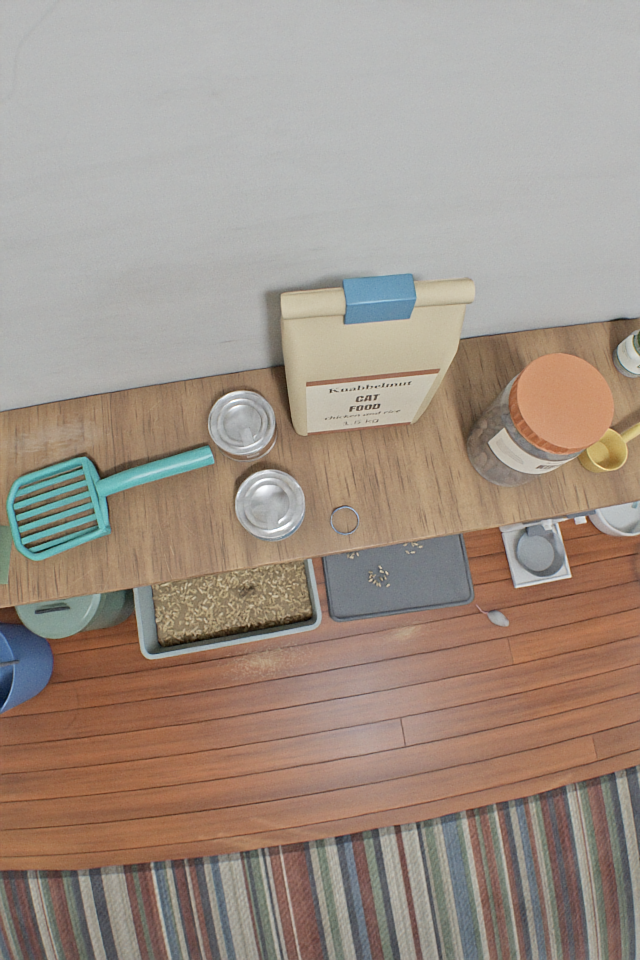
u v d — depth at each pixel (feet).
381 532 2.122
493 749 4.642
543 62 1.016
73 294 1.566
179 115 1.038
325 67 0.983
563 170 1.367
